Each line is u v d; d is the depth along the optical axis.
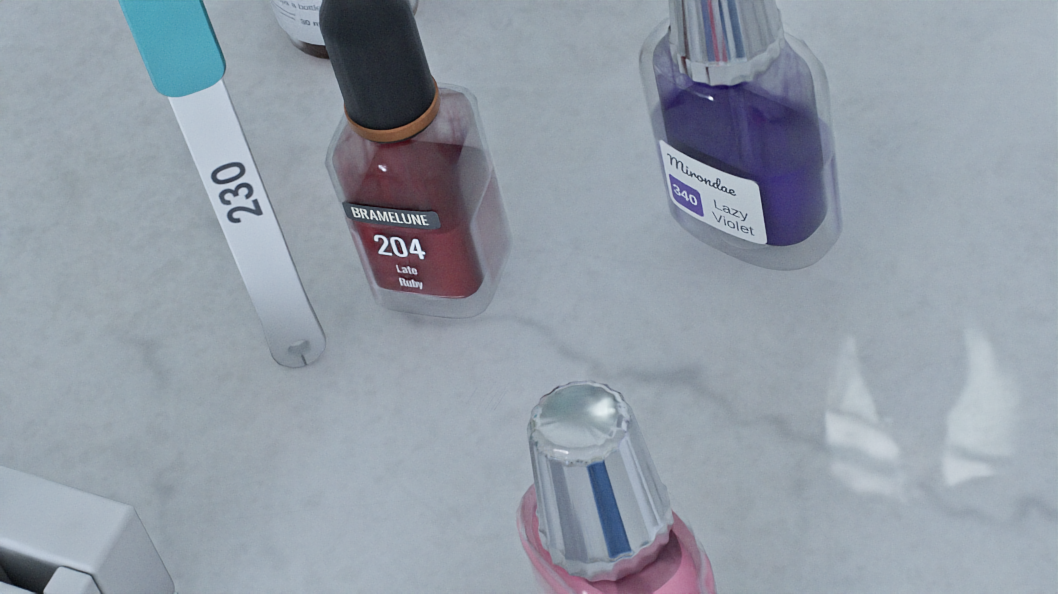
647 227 0.504
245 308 0.509
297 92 0.548
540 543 0.401
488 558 0.457
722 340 0.481
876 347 0.473
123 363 0.505
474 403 0.482
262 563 0.466
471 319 0.496
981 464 0.451
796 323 0.481
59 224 0.535
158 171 0.540
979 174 0.497
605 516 0.377
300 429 0.485
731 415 0.469
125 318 0.513
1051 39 0.518
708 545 0.451
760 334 0.480
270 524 0.472
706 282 0.491
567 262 0.501
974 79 0.514
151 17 0.418
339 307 0.504
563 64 0.539
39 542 0.435
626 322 0.488
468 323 0.496
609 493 0.374
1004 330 0.470
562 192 0.514
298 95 0.548
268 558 0.466
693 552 0.407
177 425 0.492
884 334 0.475
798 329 0.480
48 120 0.557
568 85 0.534
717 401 0.472
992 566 0.437
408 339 0.496
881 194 0.498
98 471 0.488
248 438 0.486
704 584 0.389
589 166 0.518
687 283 0.492
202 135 0.442
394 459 0.476
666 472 0.463
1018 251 0.482
